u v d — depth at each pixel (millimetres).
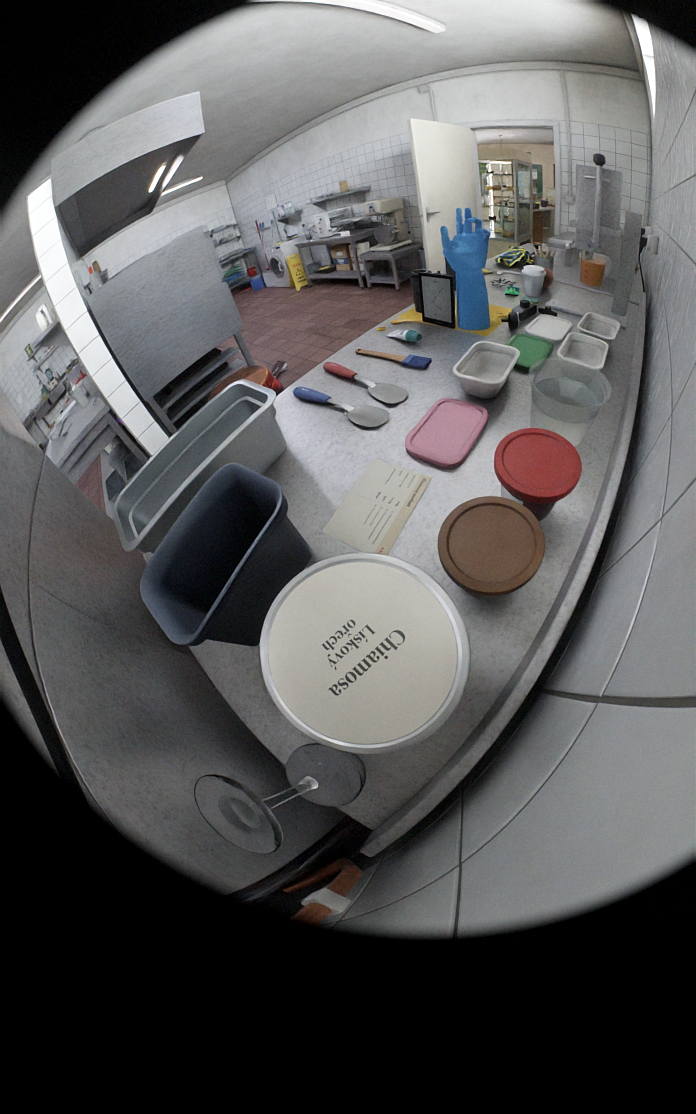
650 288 852
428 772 200
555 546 366
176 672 256
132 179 632
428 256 2502
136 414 1113
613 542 323
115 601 251
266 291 4738
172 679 234
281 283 4582
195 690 256
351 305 3312
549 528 384
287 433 567
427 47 749
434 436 503
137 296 873
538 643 253
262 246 4755
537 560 268
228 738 212
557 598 307
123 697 124
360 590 193
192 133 527
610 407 523
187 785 85
